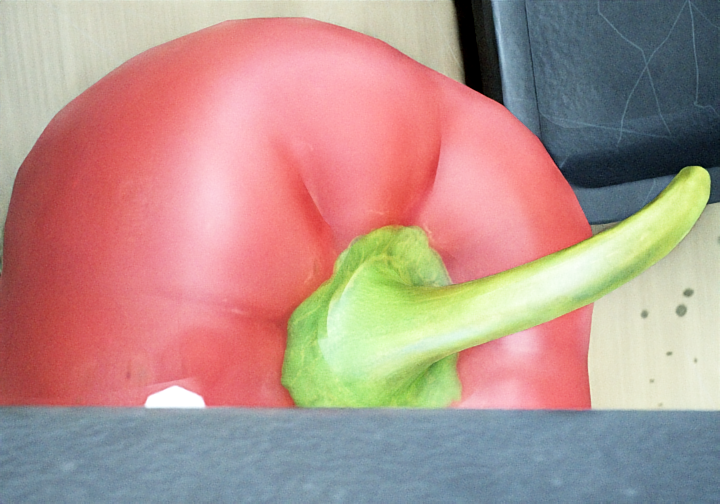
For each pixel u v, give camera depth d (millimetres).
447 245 178
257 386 158
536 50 241
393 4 235
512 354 180
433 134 174
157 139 157
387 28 235
